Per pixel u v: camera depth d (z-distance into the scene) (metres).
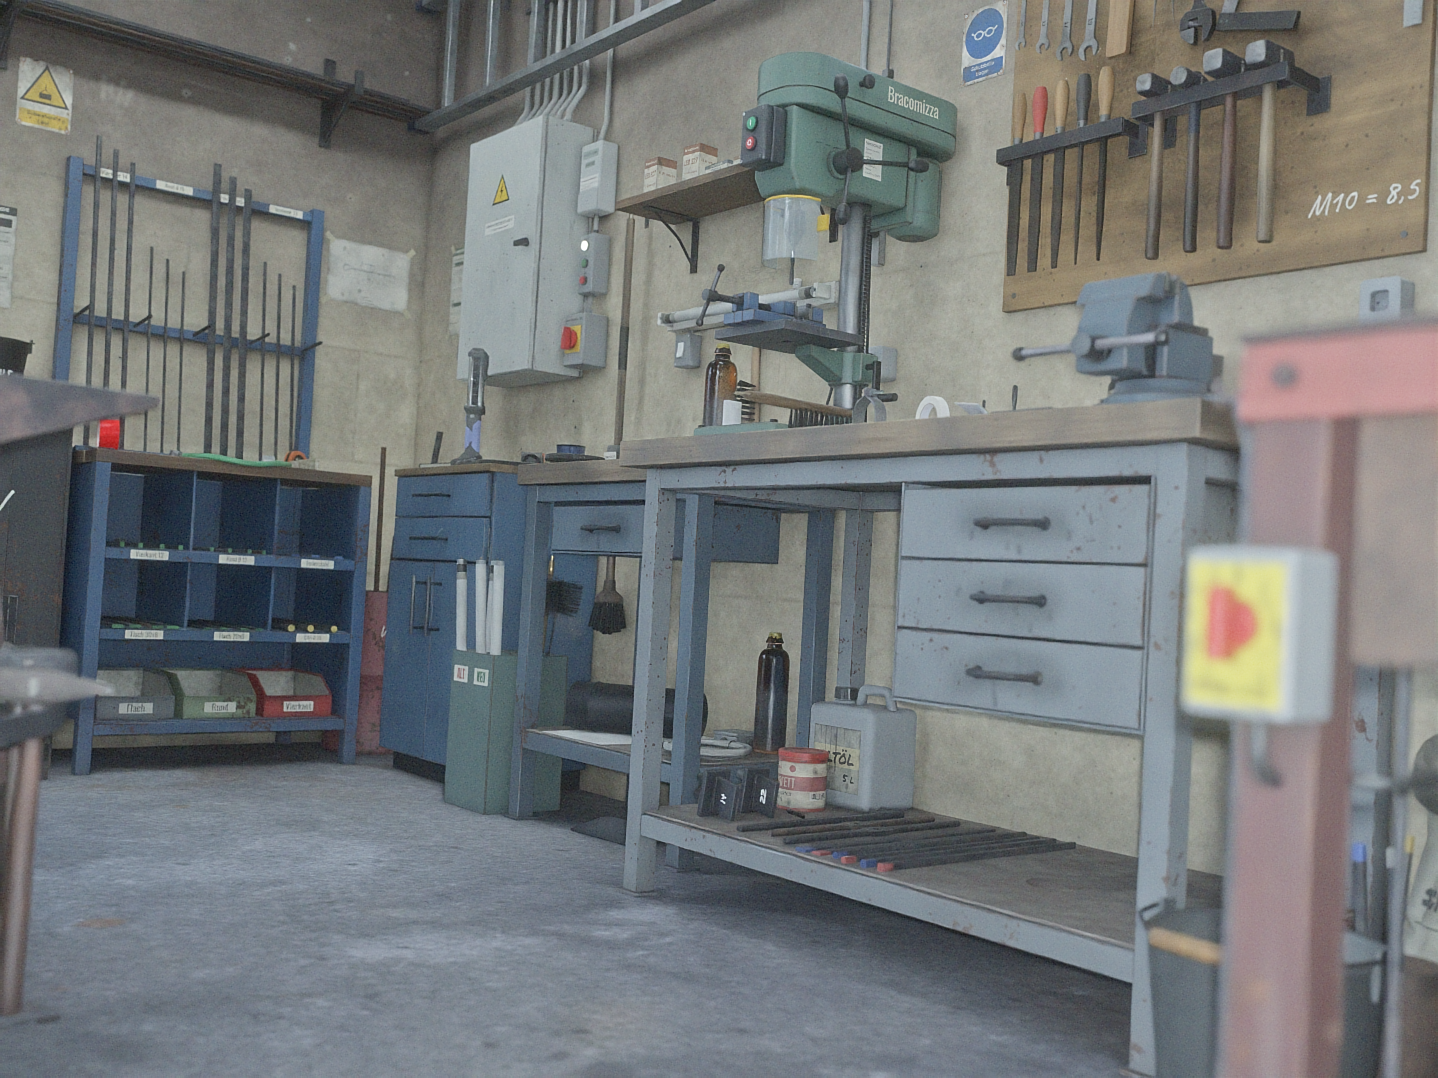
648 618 2.730
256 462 4.032
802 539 3.350
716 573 3.597
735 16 3.676
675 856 2.968
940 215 3.065
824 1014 2.026
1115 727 1.898
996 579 2.066
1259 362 0.889
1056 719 1.974
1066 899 2.124
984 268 2.958
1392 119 2.278
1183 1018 1.480
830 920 2.602
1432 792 1.907
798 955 2.342
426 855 2.983
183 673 4.291
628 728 3.413
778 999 2.087
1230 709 0.842
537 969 2.173
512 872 2.862
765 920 2.574
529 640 3.486
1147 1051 1.821
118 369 4.340
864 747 2.830
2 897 1.390
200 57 4.369
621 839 3.223
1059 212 2.729
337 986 2.029
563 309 4.093
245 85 4.574
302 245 4.701
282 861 2.845
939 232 3.064
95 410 1.504
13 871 1.389
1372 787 0.883
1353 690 0.881
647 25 3.843
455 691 3.661
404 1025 1.874
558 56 4.134
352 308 4.815
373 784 3.900
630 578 3.891
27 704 1.398
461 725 3.625
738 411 3.089
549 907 2.581
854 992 2.145
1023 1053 1.901
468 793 3.576
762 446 2.434
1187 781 1.839
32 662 1.505
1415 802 2.202
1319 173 2.370
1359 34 2.330
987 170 2.968
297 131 4.685
